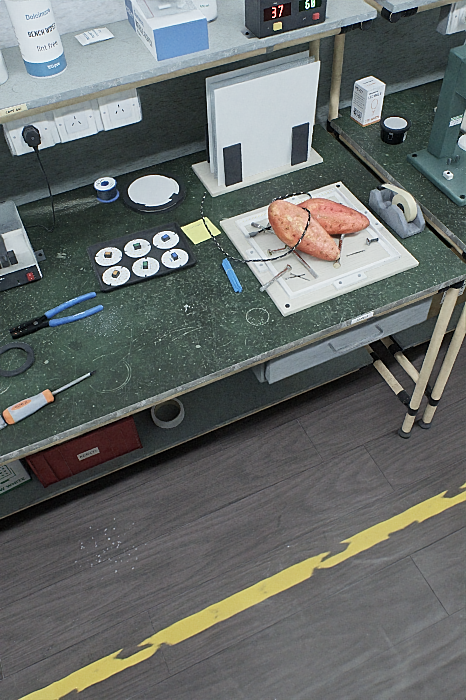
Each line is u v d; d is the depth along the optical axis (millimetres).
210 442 2009
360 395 2098
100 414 1203
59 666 1604
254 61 1679
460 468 1908
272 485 1902
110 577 1745
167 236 1507
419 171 1652
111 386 1245
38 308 1395
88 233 1553
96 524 1848
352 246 1458
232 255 1476
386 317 1426
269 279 1401
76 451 1677
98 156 1683
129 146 1702
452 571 1710
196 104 1697
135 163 1748
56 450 1634
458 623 1624
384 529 1795
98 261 1477
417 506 1835
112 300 1399
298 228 1372
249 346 1294
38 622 1677
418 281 1391
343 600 1675
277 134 1584
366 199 1587
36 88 1229
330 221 1431
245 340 1305
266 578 1723
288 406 2083
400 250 1442
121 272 1449
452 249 1822
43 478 1702
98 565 1769
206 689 1554
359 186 1623
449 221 1517
